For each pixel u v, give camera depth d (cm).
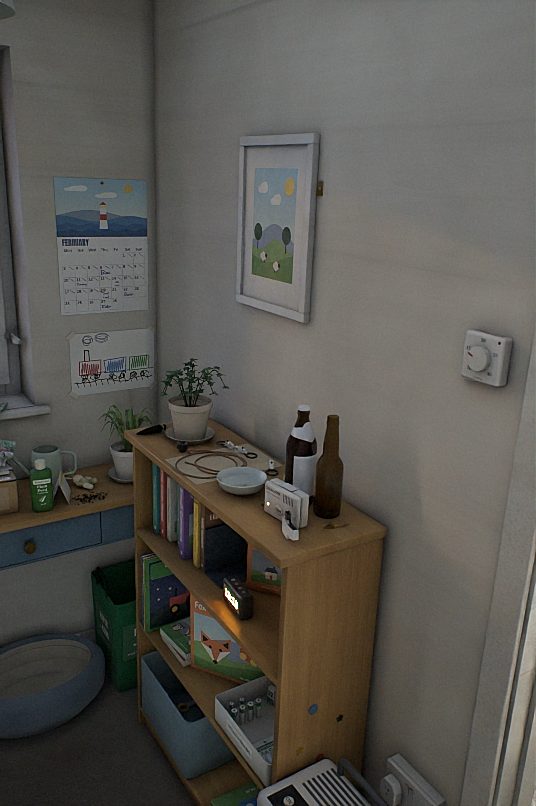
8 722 218.5
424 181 130.5
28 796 204.4
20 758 217.3
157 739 224.1
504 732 132.5
